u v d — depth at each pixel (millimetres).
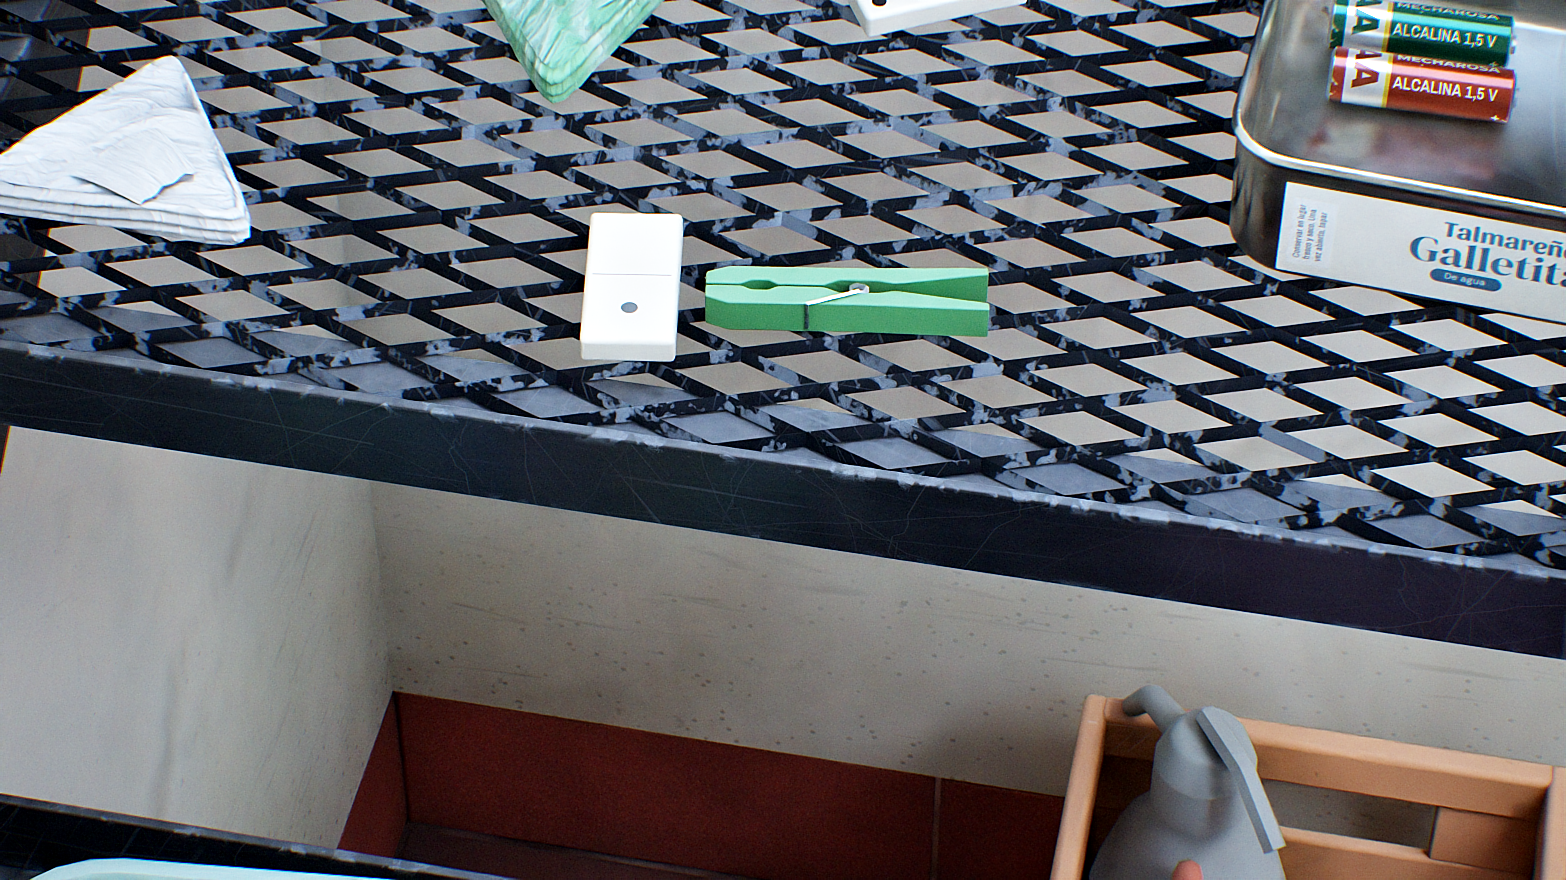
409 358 952
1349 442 1663
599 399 944
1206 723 1634
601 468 939
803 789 1919
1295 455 1676
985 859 1930
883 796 1910
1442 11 1017
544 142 1631
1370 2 1019
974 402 941
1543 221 932
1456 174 996
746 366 1706
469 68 1609
